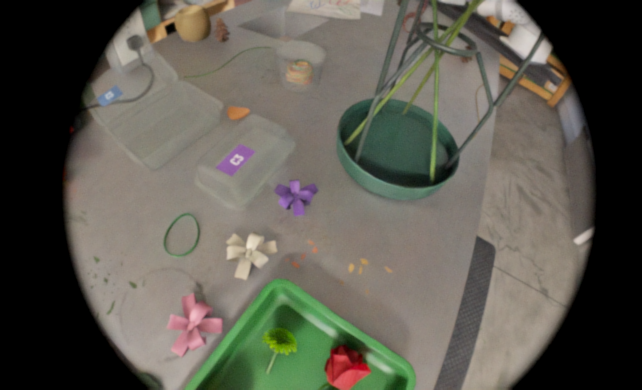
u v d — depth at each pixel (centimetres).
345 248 26.1
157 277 22.0
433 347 21.5
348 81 44.2
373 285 24.3
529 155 180.4
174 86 38.4
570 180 165.6
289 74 39.7
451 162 31.6
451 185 33.0
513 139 188.8
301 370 19.2
